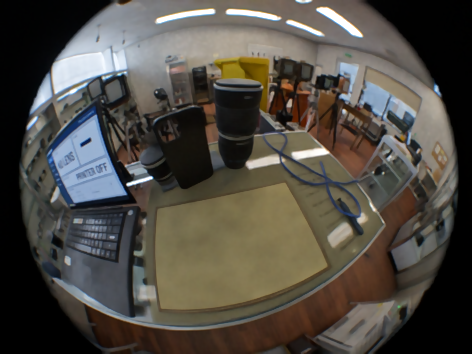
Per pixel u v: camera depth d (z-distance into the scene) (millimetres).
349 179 298
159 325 98
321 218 230
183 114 174
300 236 204
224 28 2036
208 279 161
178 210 241
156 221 222
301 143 405
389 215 1040
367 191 999
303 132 470
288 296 144
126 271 139
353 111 1652
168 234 207
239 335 520
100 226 183
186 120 184
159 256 178
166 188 280
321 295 679
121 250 162
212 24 1854
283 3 670
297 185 287
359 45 1079
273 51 2837
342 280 721
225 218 232
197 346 414
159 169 241
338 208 234
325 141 2146
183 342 421
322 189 278
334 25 828
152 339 357
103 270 124
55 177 118
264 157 353
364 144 2256
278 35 2379
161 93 876
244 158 283
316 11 610
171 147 198
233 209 244
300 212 235
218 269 173
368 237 185
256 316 126
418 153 330
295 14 979
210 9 996
